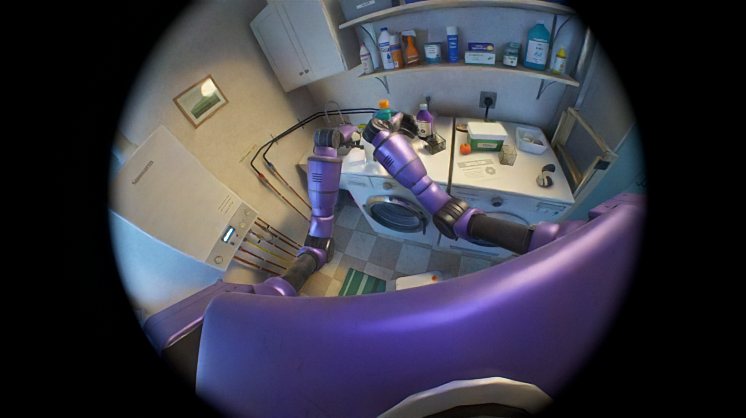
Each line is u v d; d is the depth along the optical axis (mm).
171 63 368
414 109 1265
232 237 743
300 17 629
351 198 2099
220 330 72
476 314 58
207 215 607
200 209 570
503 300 57
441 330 58
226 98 756
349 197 2028
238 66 756
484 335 50
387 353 56
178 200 463
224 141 836
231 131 867
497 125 759
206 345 63
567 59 453
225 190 693
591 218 129
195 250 542
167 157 393
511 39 565
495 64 651
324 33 702
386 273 1482
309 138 1580
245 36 697
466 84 932
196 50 463
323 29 681
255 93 950
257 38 761
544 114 798
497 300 59
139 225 291
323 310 80
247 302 91
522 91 775
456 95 1030
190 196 518
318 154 575
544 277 56
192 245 529
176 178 446
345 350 60
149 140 304
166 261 515
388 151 563
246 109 925
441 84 1008
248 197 1082
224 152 853
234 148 916
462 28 646
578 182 493
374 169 946
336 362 57
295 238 1594
